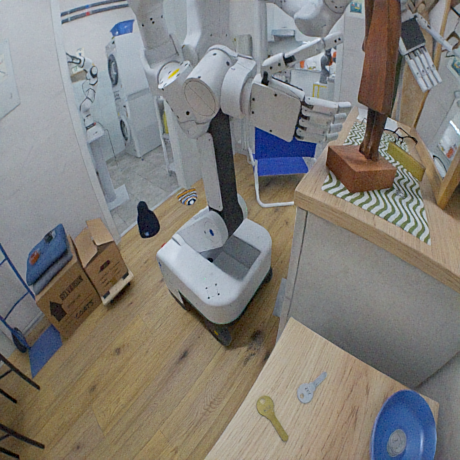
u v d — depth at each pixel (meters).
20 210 0.848
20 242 0.884
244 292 0.914
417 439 0.136
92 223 1.249
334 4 0.360
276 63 0.231
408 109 0.613
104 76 2.572
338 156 0.276
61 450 0.536
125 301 1.286
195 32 0.479
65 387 0.805
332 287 0.310
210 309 0.868
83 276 1.098
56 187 1.082
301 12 0.492
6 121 0.598
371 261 0.240
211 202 0.831
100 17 2.034
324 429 0.198
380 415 0.175
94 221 1.281
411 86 0.558
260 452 0.190
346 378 0.239
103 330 1.120
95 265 1.069
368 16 0.184
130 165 2.975
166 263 1.009
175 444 0.716
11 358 0.792
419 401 0.158
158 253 1.054
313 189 0.273
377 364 0.307
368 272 0.250
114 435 0.695
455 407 0.124
